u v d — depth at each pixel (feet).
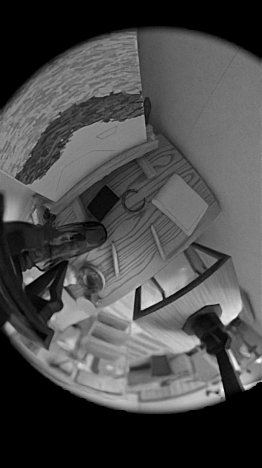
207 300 0.978
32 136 0.168
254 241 0.879
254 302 1.435
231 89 0.210
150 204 0.989
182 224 0.997
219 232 1.534
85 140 0.424
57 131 0.260
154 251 0.981
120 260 0.937
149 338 3.209
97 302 0.793
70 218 0.877
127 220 0.958
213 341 0.581
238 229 1.064
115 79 0.195
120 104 0.345
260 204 0.610
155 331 0.883
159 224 0.994
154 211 0.992
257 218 0.710
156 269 0.978
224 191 0.943
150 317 0.885
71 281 0.759
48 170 0.384
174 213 0.989
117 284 0.921
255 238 0.845
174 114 0.707
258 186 0.547
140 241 0.967
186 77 0.302
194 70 0.220
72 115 0.249
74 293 0.839
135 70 0.180
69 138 0.343
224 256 1.110
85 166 0.580
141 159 0.917
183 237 1.021
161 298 3.377
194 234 1.038
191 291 0.952
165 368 2.156
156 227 0.990
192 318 0.918
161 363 2.530
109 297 0.901
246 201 0.746
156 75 0.386
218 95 0.303
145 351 3.121
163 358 2.910
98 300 0.827
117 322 2.897
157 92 0.571
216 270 0.998
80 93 0.176
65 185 0.572
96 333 2.168
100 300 0.865
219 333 0.628
